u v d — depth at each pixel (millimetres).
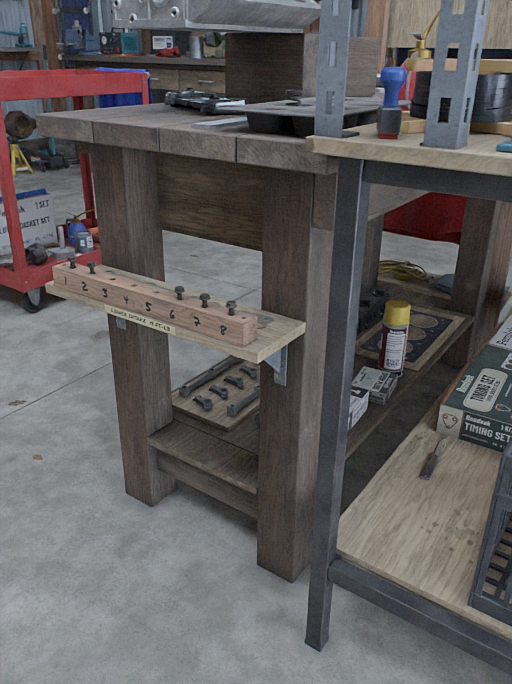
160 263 1214
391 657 1073
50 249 2784
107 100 2775
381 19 1933
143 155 1101
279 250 943
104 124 993
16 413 1763
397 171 690
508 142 618
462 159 614
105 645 1086
